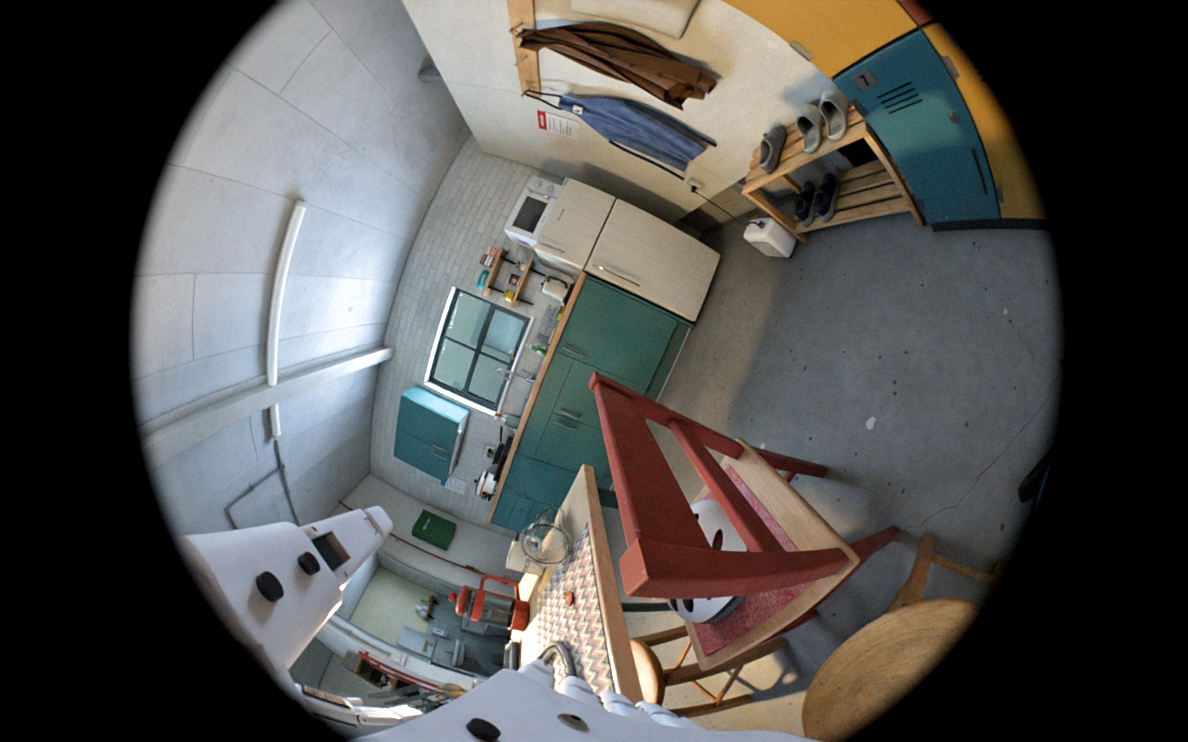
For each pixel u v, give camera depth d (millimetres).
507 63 817
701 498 554
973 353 190
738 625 252
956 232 231
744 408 1103
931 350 340
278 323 767
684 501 210
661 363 1958
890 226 520
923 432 308
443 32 541
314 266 988
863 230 657
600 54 583
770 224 1026
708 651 250
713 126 906
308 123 443
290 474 941
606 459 1957
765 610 234
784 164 668
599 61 610
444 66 820
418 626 1902
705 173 1305
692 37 470
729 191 1517
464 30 553
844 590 289
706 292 1800
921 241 385
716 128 909
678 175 1345
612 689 120
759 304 1256
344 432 1724
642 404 455
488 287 2069
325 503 1375
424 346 2215
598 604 251
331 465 1519
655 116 1005
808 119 520
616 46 564
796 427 782
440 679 465
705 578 116
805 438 723
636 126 1047
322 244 990
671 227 1701
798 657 231
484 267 2185
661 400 1943
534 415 1837
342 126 668
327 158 708
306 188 675
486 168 2034
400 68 725
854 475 479
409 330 2173
